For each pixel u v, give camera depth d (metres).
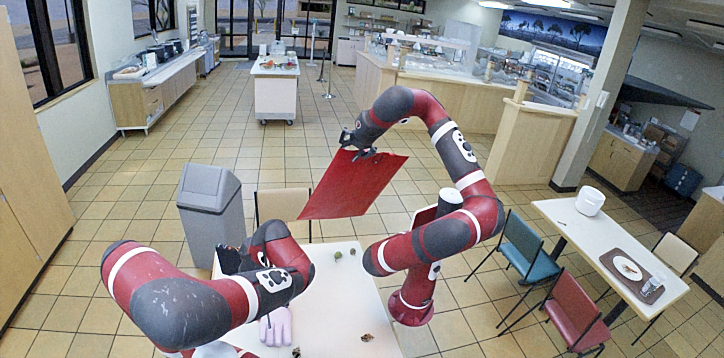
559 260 2.723
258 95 4.316
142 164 3.276
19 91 1.429
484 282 2.408
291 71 4.262
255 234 0.764
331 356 1.028
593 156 4.711
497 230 0.761
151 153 3.531
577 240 1.810
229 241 2.017
